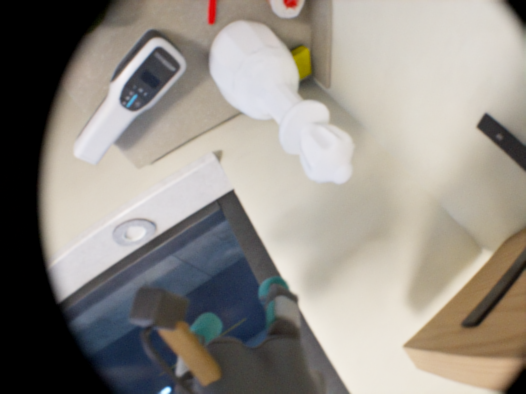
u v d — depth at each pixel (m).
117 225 0.432
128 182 0.484
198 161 0.468
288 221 0.420
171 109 0.420
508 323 0.128
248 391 0.123
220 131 0.532
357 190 0.440
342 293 0.359
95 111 0.312
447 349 0.168
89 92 0.313
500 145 0.259
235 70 0.336
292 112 0.295
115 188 0.480
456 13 0.230
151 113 0.402
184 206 0.513
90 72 0.295
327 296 0.359
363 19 0.353
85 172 0.510
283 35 0.445
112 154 0.528
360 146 0.487
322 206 0.429
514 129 0.240
